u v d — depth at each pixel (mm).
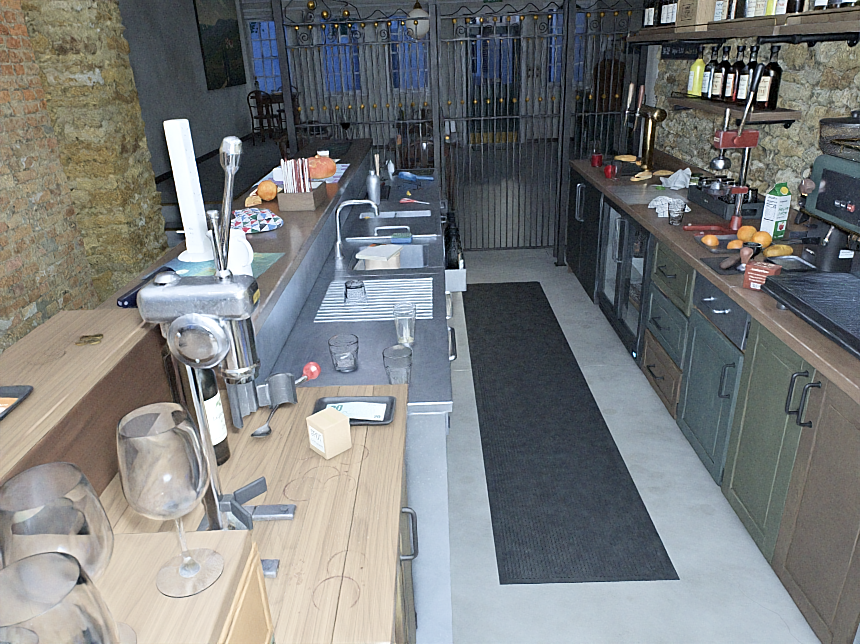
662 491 2603
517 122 12009
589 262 4296
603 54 10819
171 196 6788
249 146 10367
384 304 2247
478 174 9296
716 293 2398
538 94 11772
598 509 2512
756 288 2174
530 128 12013
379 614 938
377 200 3718
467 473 2765
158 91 7682
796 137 2859
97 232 4421
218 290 874
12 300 3700
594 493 2602
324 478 1245
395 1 11169
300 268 2242
